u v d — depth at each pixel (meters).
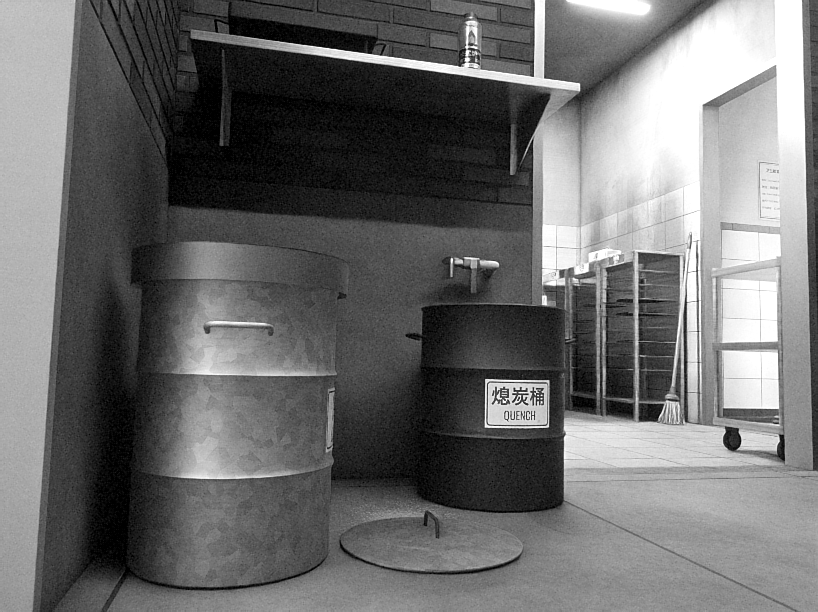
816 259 2.393
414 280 2.014
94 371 1.073
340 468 1.917
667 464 2.369
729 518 1.550
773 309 4.278
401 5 2.070
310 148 1.969
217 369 1.014
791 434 2.417
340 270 1.152
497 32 2.145
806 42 2.452
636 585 1.063
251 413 1.022
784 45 2.532
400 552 1.150
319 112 1.980
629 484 1.955
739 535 1.396
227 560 0.995
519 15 2.170
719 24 4.018
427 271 2.026
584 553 1.234
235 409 1.014
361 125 2.009
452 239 2.054
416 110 2.021
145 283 1.096
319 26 1.680
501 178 2.111
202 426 1.008
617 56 4.949
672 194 4.402
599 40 4.711
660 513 1.584
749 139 4.330
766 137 4.365
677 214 4.340
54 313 0.846
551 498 1.599
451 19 2.109
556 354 1.641
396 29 2.060
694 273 4.146
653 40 4.691
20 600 0.811
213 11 1.924
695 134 4.196
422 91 1.876
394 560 1.120
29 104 0.855
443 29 2.099
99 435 1.129
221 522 0.998
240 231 1.897
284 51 1.652
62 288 0.876
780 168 2.524
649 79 4.727
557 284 5.560
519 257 2.105
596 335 4.559
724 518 1.549
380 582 1.046
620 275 4.922
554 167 5.635
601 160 5.345
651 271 4.209
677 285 4.250
